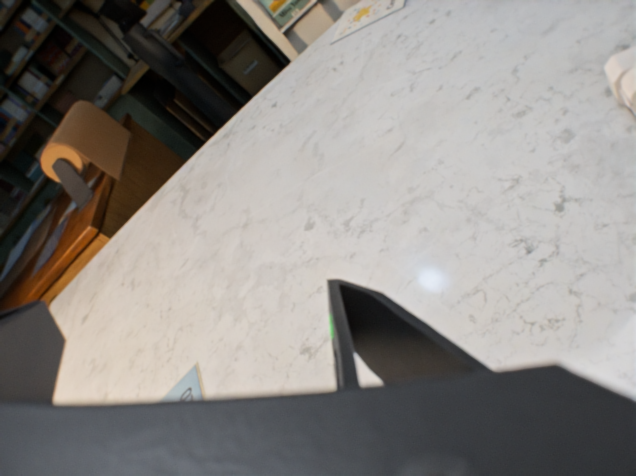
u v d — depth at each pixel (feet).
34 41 8.489
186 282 2.067
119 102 9.228
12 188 10.781
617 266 0.846
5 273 5.584
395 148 1.572
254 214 1.989
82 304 2.944
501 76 1.405
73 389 2.290
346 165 1.719
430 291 1.138
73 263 3.798
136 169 5.012
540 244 0.997
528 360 0.873
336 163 1.774
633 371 0.724
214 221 2.228
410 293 1.177
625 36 1.133
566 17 1.343
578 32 1.271
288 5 3.706
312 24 3.919
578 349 0.815
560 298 0.897
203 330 1.744
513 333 0.927
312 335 1.332
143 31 6.540
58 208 5.286
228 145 2.701
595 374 0.768
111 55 9.563
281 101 2.533
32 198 9.960
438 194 1.309
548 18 1.401
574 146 1.072
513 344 0.914
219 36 10.114
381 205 1.453
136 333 2.130
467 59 1.580
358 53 2.221
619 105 1.038
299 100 2.370
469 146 1.330
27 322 0.290
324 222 1.608
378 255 1.336
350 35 2.426
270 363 1.384
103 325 2.477
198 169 2.822
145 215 3.041
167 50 6.855
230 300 1.733
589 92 1.126
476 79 1.483
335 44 2.493
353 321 0.306
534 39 1.393
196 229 2.322
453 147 1.376
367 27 2.337
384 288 1.248
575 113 1.123
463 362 0.220
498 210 1.131
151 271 2.422
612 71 0.979
